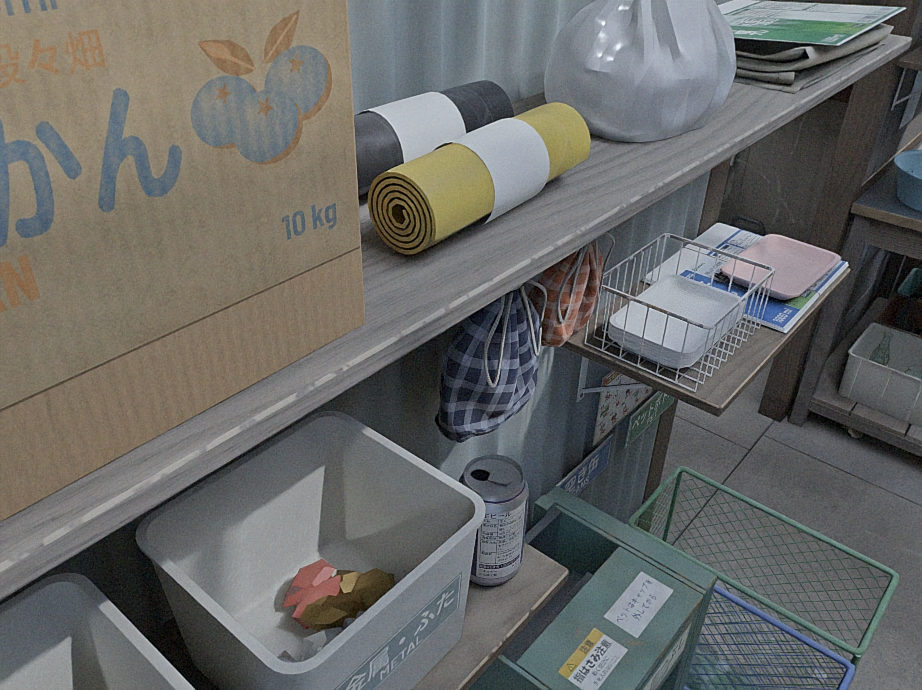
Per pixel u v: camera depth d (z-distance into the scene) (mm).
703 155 704
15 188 278
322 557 777
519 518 711
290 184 373
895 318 2914
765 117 801
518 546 734
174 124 316
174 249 338
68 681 595
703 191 1359
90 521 329
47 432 324
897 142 2480
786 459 2564
